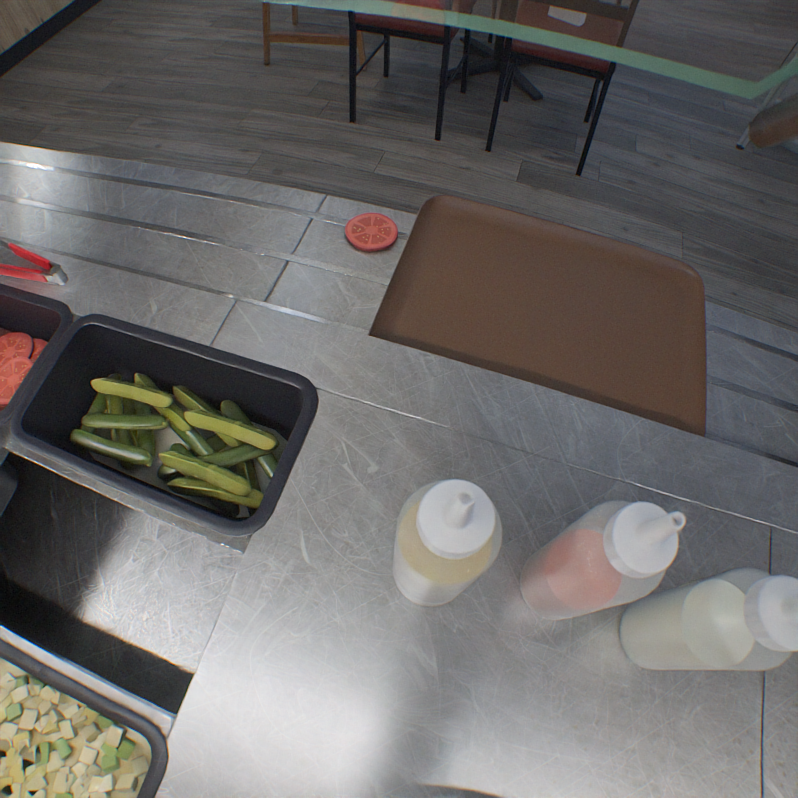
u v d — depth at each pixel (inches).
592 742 14.77
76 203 29.65
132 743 15.87
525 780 14.32
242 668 16.03
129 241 27.89
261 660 16.16
